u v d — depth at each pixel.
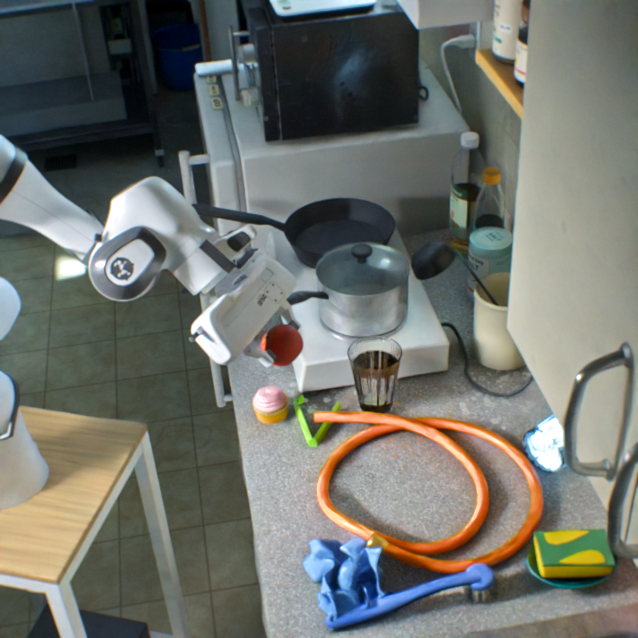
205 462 2.972
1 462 1.727
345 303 1.745
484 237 1.928
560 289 0.931
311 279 1.955
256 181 2.123
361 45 2.010
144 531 2.772
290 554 1.510
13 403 1.706
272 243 2.073
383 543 1.452
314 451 1.683
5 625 2.549
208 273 1.434
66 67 4.621
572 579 1.438
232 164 2.093
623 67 0.733
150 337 3.477
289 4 1.995
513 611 1.406
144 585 2.623
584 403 0.913
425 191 2.204
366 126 2.117
